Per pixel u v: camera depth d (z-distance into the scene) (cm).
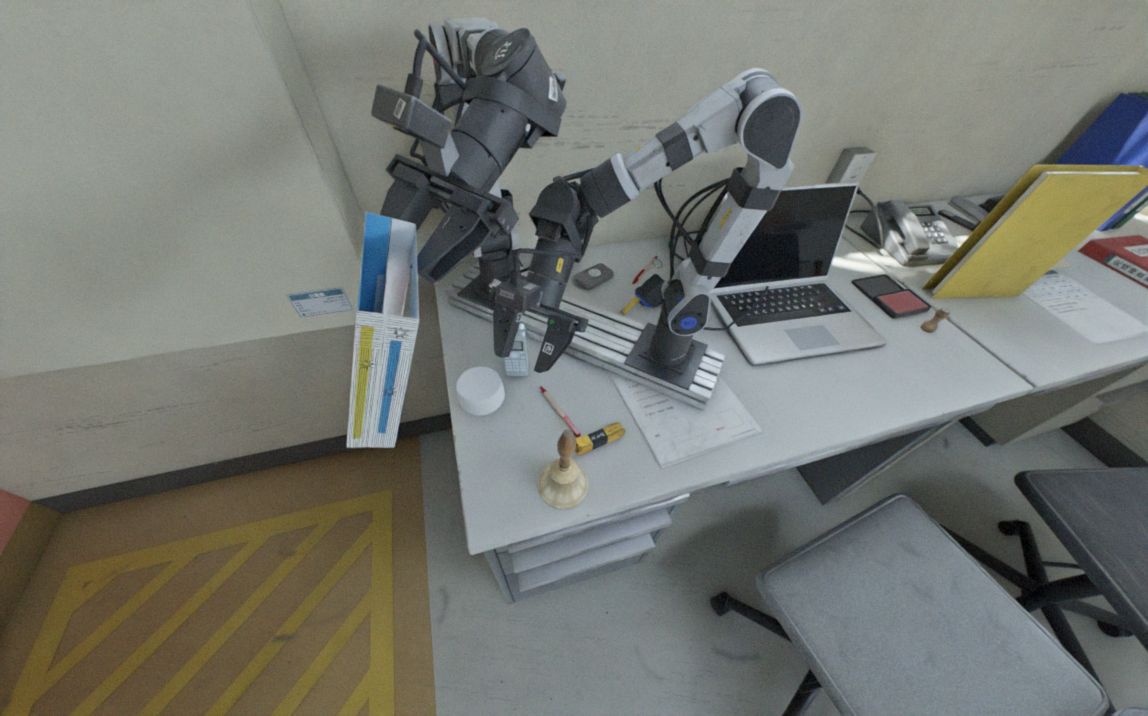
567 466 57.7
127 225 59.8
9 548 111.1
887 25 86.5
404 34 65.4
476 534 58.4
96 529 123.7
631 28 73.7
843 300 95.0
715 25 77.2
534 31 69.9
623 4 70.7
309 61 64.5
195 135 54.4
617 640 111.2
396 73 68.8
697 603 118.0
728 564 125.3
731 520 134.3
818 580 80.0
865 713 67.7
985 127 116.3
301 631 109.4
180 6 45.6
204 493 132.3
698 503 137.6
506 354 59.5
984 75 103.0
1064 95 115.8
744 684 106.2
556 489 60.1
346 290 78.1
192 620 109.8
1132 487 96.5
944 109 107.4
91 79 47.8
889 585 80.6
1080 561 88.3
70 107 49.0
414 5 63.2
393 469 140.7
